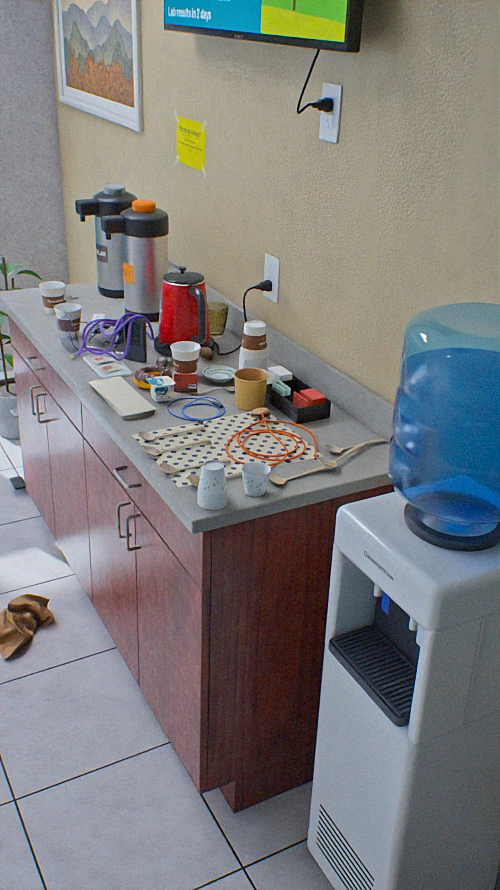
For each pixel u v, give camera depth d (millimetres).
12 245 4053
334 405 2220
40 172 3975
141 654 2310
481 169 1639
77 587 2974
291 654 2025
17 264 4101
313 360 2274
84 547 2660
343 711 1772
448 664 1503
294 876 2028
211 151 2619
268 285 2419
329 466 1883
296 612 1972
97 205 2811
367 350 2079
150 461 1914
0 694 2515
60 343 2544
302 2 1889
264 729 2094
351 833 1846
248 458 1941
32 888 1977
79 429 2447
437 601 1420
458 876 1858
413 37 1738
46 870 2019
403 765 1604
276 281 2402
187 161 2778
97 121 3456
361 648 1728
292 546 1875
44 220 4074
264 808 2193
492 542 1519
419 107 1760
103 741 2370
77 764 2297
